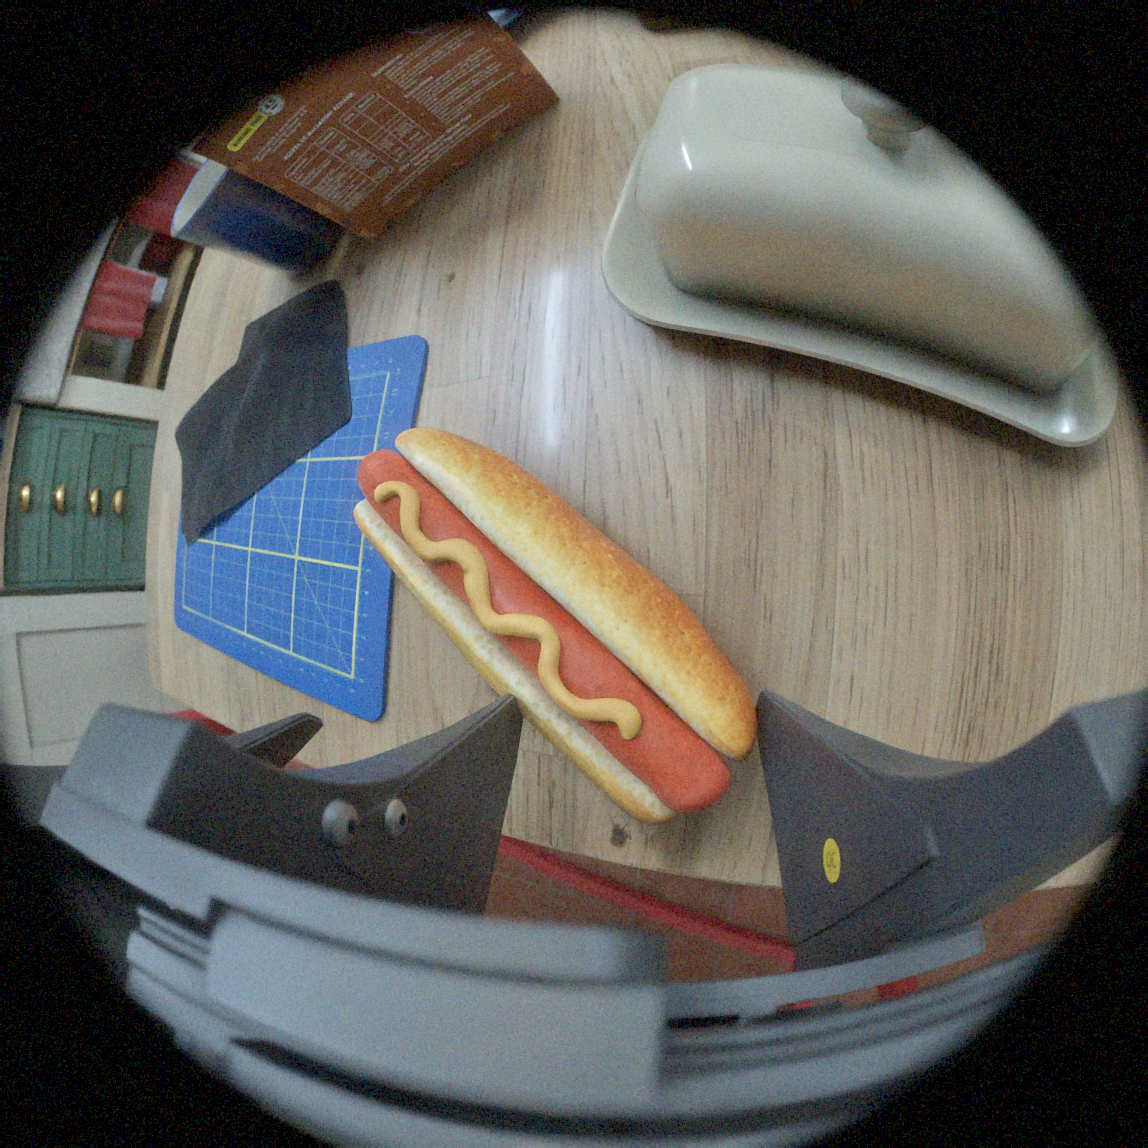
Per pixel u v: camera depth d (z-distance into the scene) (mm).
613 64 164
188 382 319
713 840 167
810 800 94
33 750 899
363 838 64
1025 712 121
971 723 130
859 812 71
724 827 165
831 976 55
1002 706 125
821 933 82
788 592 155
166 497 330
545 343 186
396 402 213
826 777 87
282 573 250
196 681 311
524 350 190
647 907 838
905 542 139
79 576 1146
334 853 57
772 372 153
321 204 183
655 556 172
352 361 226
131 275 1061
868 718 145
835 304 125
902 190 78
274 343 242
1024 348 91
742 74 88
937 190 73
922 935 54
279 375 246
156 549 340
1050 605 116
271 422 253
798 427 151
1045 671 117
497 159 193
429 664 213
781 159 89
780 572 156
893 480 139
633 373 172
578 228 178
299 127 133
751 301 144
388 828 70
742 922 895
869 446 142
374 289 225
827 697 151
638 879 987
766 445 156
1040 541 117
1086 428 94
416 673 216
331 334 234
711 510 164
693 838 170
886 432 139
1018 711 122
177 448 322
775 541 156
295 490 244
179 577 312
